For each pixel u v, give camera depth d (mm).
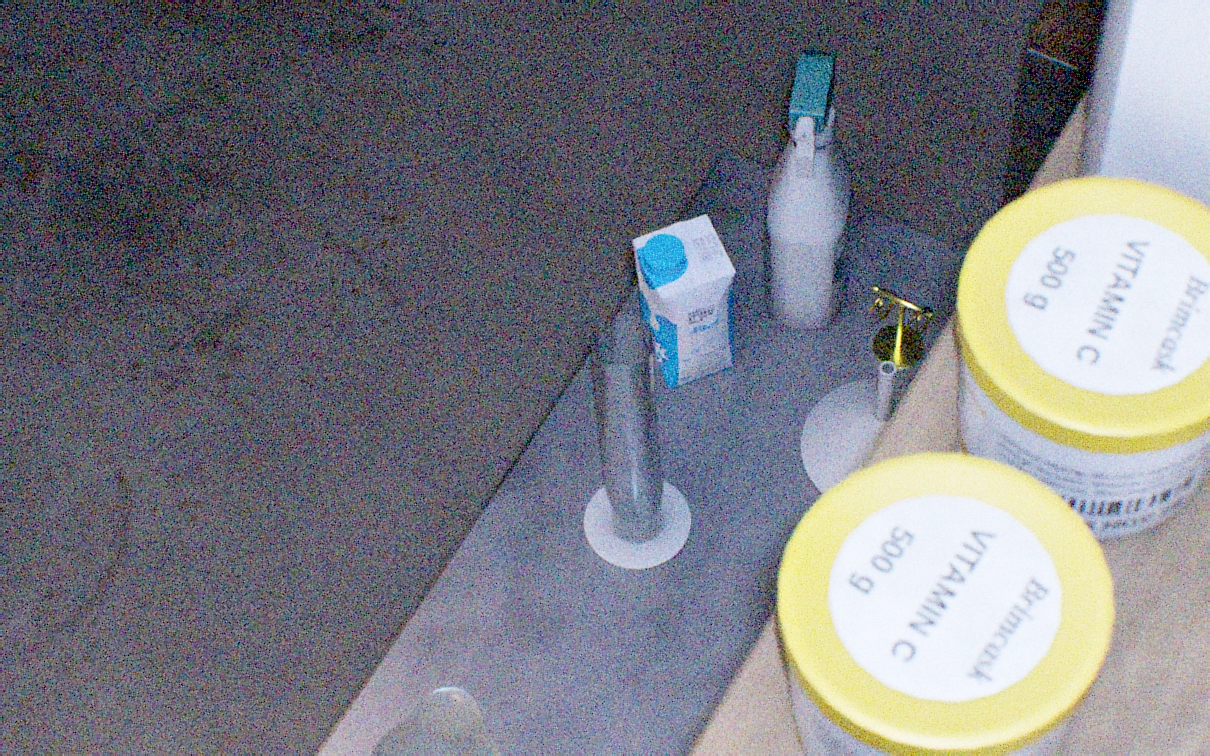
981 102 3151
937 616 797
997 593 800
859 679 787
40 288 3063
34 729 2764
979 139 3122
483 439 2930
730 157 2073
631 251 3057
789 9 3239
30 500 2912
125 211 3117
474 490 2896
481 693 1836
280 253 3076
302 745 2742
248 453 2933
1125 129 903
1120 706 873
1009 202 2831
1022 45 3194
